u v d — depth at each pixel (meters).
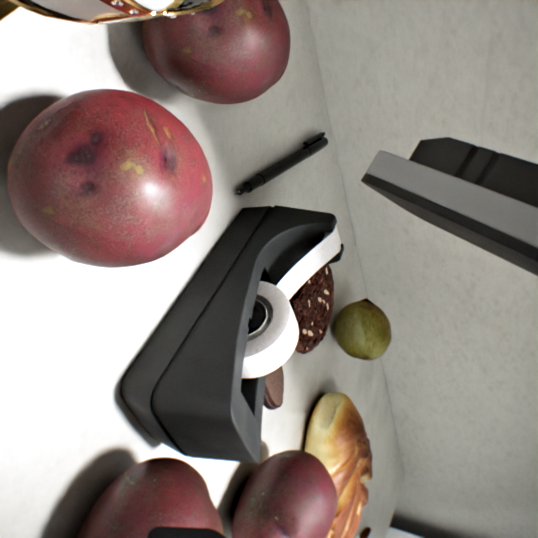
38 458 0.229
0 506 0.211
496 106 0.424
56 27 0.225
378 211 0.546
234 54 0.234
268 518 0.341
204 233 0.329
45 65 0.222
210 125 0.328
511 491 0.764
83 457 0.252
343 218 0.547
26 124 0.215
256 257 0.317
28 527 0.224
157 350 0.279
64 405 0.241
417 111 0.458
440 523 0.934
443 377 0.667
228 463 0.371
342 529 0.450
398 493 0.846
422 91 0.444
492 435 0.697
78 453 0.249
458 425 0.717
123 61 0.261
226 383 0.255
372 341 0.503
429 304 0.597
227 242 0.337
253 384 0.295
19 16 0.210
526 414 0.640
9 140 0.209
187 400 0.251
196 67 0.236
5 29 0.205
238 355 0.270
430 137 0.467
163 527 0.107
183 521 0.222
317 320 0.469
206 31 0.231
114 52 0.255
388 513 0.799
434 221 0.098
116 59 0.256
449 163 0.090
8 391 0.214
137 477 0.241
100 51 0.247
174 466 0.247
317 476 0.363
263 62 0.244
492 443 0.709
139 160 0.179
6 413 0.214
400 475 0.847
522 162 0.080
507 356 0.593
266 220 0.342
